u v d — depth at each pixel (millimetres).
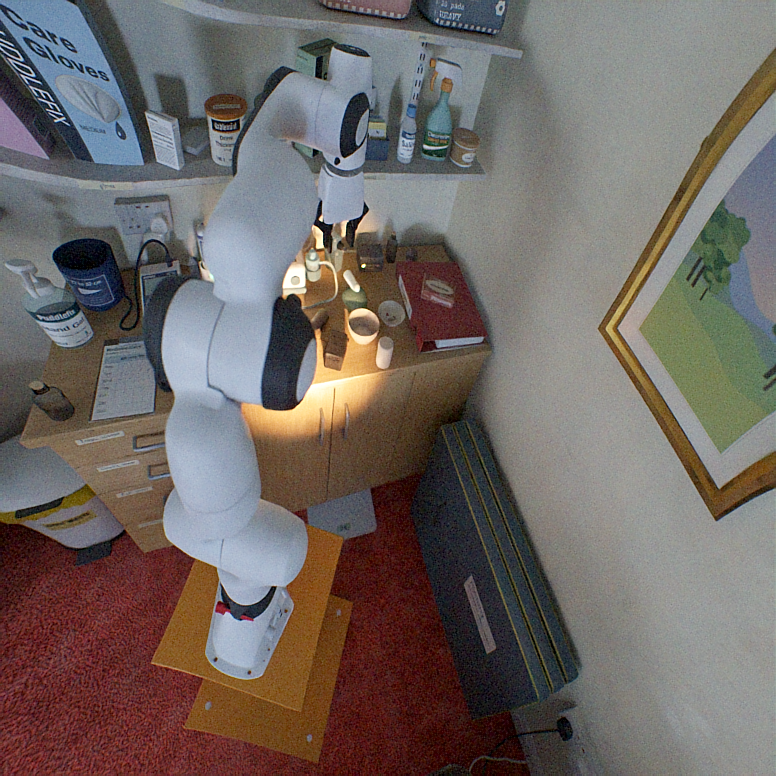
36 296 882
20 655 1390
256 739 1340
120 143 861
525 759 1492
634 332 876
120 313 1124
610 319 916
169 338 455
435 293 1358
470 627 1430
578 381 1062
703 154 670
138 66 927
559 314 1098
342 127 662
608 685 1061
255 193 461
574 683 1198
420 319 1314
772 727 740
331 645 1556
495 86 1231
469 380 1501
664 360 814
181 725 1333
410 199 1477
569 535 1163
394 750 1421
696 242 717
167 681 1379
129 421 969
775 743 745
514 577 1239
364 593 1699
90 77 790
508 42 1021
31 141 821
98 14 876
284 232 479
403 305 1406
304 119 662
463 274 1553
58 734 1317
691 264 733
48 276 1164
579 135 956
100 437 986
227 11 737
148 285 1131
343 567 1734
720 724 807
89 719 1328
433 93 1248
